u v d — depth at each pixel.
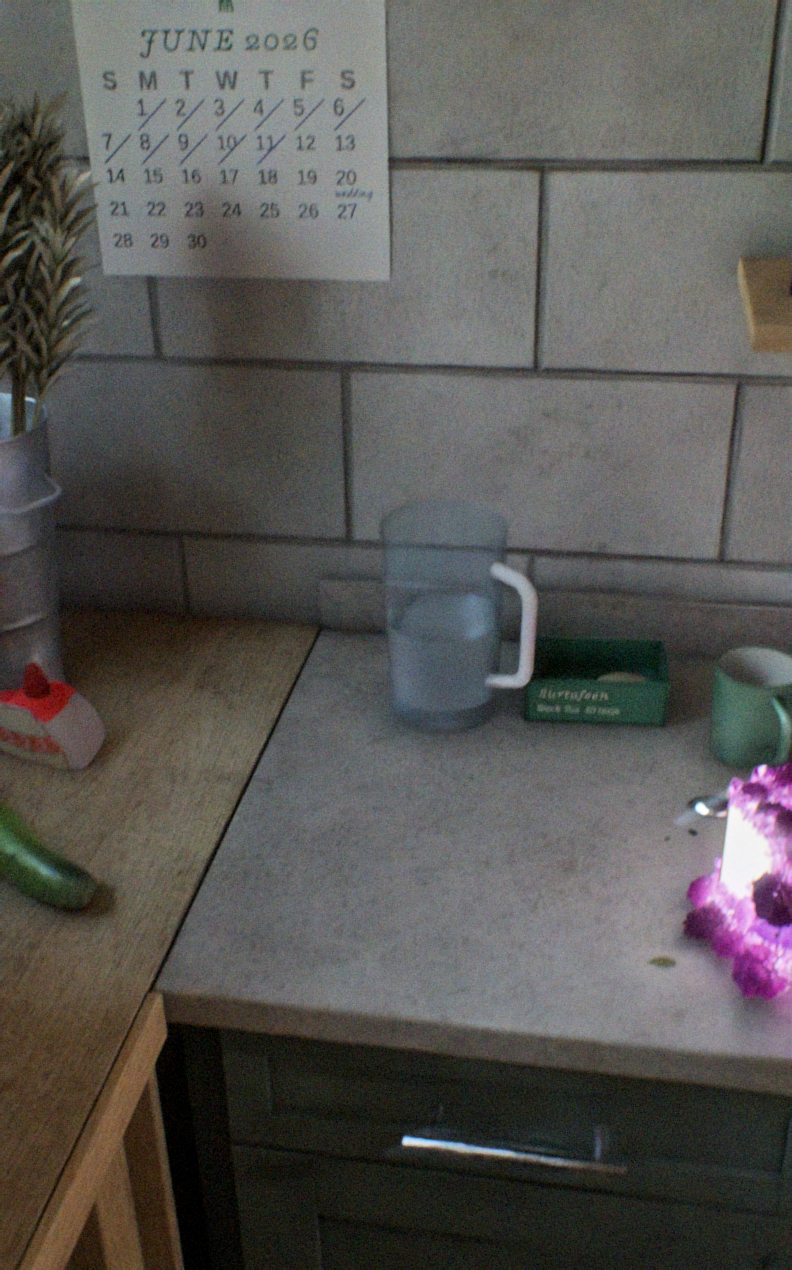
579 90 1.222
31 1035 0.979
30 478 1.261
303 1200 1.135
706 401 1.337
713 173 1.235
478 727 1.333
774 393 1.321
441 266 1.320
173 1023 1.895
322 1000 1.004
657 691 1.306
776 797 1.009
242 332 1.390
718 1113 1.014
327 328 1.371
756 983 0.979
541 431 1.382
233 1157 1.125
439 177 1.281
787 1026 0.970
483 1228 1.111
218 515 1.497
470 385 1.373
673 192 1.249
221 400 1.430
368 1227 1.149
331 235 1.322
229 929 1.077
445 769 1.269
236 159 1.304
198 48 1.261
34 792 1.251
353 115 1.265
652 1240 1.082
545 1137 1.059
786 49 1.176
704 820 1.190
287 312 1.371
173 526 1.514
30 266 1.185
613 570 1.442
